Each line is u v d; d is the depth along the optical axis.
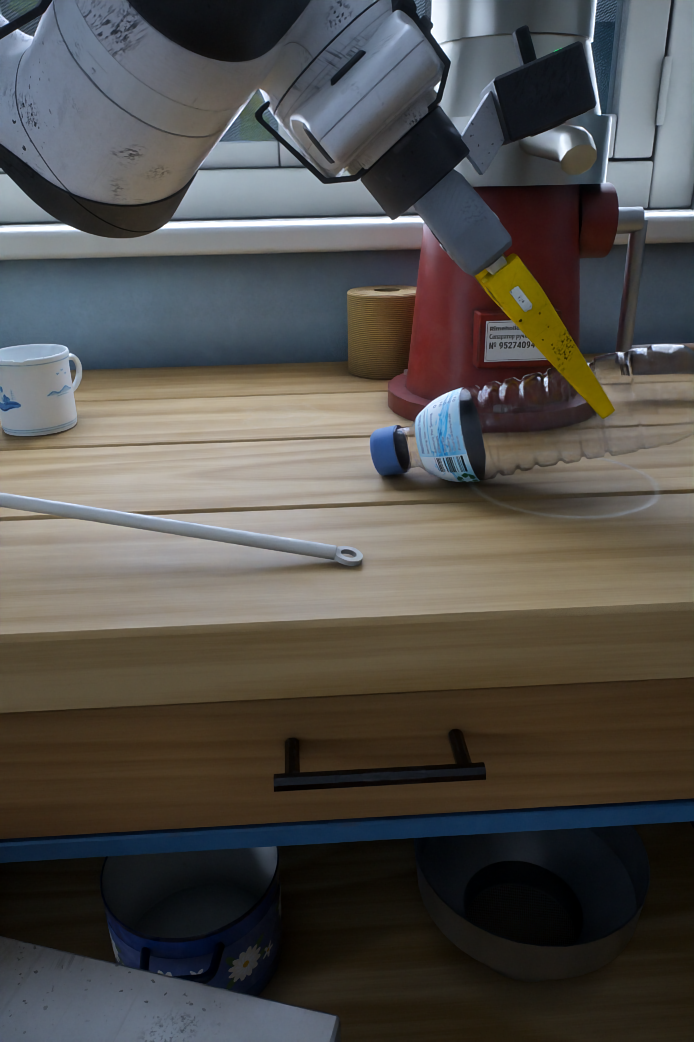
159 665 0.377
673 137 0.945
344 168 0.439
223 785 0.470
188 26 0.322
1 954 0.351
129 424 0.685
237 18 0.328
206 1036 0.316
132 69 0.337
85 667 0.375
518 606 0.383
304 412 0.709
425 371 0.678
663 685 0.460
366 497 0.518
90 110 0.361
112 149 0.377
